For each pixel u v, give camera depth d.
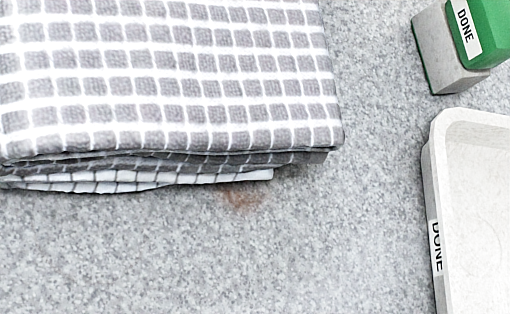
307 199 0.512
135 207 0.463
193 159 0.438
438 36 0.563
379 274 0.519
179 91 0.414
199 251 0.472
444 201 0.519
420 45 0.576
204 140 0.416
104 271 0.446
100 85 0.396
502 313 0.548
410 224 0.540
